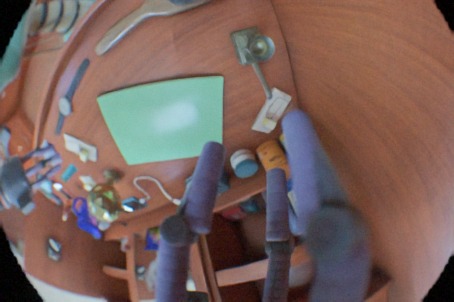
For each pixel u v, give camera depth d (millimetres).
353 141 165
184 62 187
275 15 162
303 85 236
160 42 154
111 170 275
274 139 357
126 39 130
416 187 53
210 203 57
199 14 142
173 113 228
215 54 192
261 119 294
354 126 150
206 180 62
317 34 122
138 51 151
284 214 71
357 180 183
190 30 156
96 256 333
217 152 73
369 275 119
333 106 180
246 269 229
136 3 98
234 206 458
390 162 96
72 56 95
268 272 56
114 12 91
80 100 150
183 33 156
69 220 302
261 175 371
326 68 149
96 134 205
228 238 418
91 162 240
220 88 223
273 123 283
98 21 87
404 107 58
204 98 227
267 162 315
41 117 97
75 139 181
